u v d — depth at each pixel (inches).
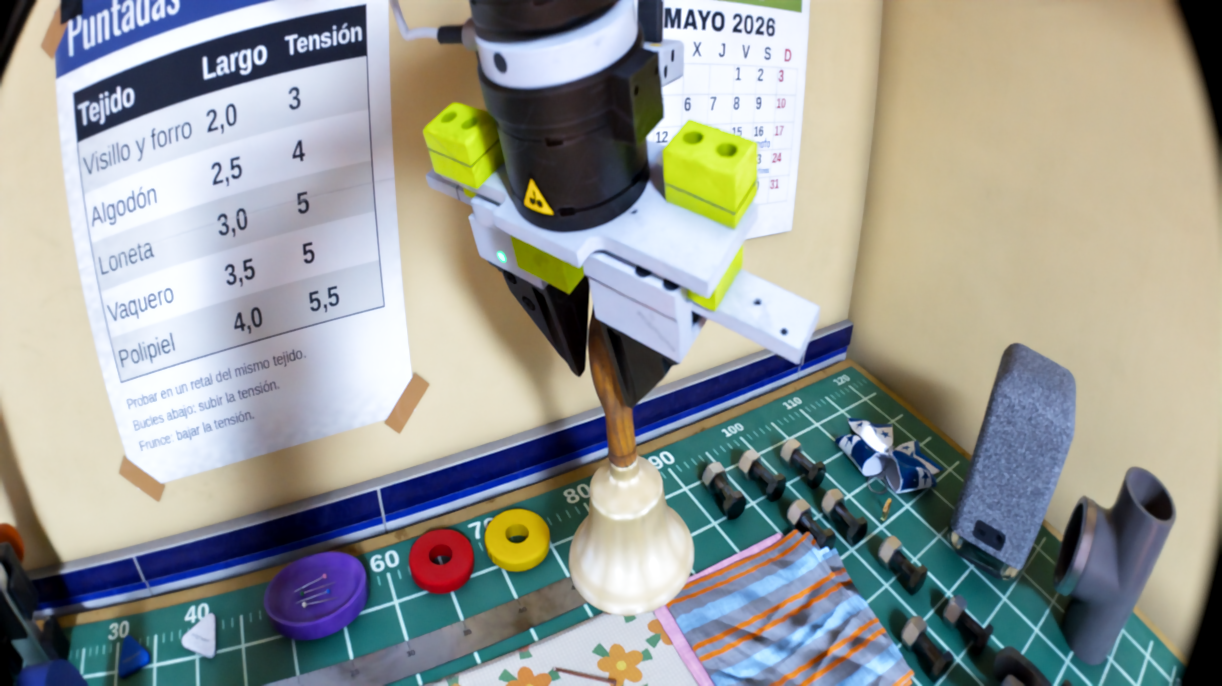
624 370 11.16
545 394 24.17
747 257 27.08
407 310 20.03
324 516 20.36
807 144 26.57
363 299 19.03
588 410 25.50
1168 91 12.73
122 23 11.56
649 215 8.76
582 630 18.19
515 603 18.95
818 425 26.99
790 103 24.88
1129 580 12.87
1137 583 12.66
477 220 10.65
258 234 16.42
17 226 11.14
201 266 15.67
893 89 26.81
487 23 7.06
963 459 24.67
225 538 18.44
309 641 16.77
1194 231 12.79
